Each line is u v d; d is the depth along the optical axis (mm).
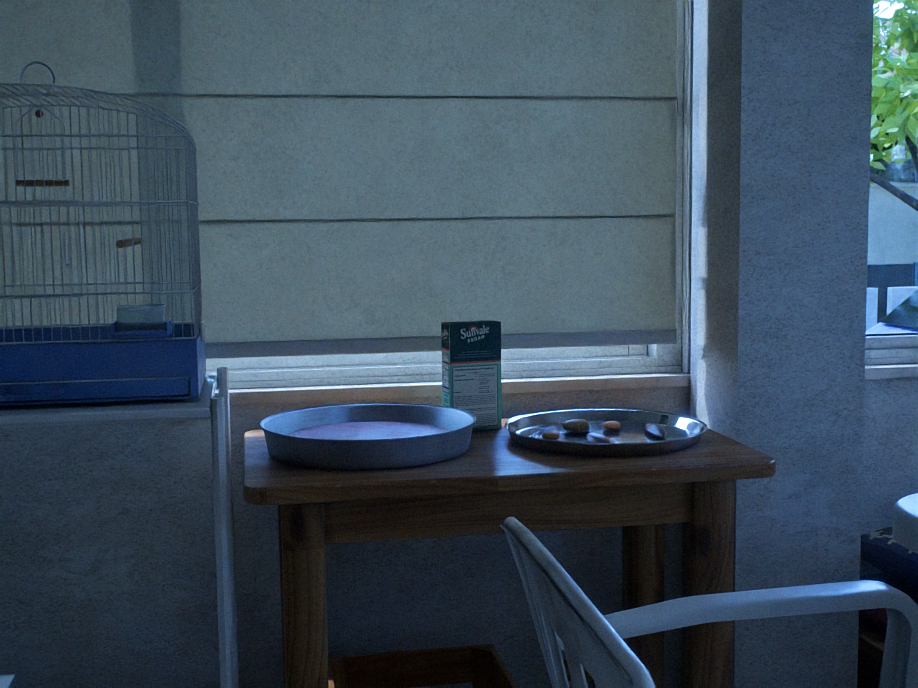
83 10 1810
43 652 1936
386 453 1594
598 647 899
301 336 1919
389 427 1805
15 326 1781
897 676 1385
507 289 1972
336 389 1963
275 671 2009
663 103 1988
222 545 1556
